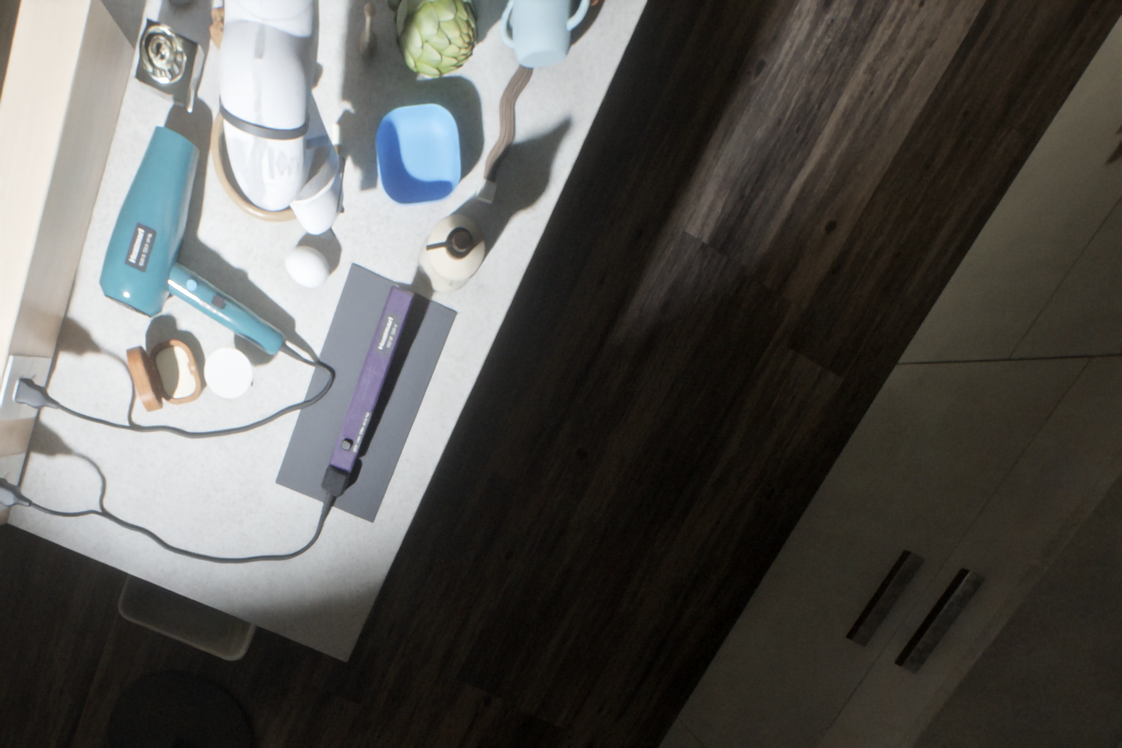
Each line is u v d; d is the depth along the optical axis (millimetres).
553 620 2181
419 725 2280
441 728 2287
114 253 933
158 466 1101
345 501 1129
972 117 1784
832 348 1950
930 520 1584
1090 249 1478
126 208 926
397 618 2156
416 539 2078
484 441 1993
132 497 1115
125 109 945
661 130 1760
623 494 2060
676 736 2164
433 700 2253
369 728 2276
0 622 2105
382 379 1020
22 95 815
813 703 1702
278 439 1096
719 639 2227
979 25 1722
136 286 942
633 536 2103
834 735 1608
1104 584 1292
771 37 1708
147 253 933
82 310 1023
